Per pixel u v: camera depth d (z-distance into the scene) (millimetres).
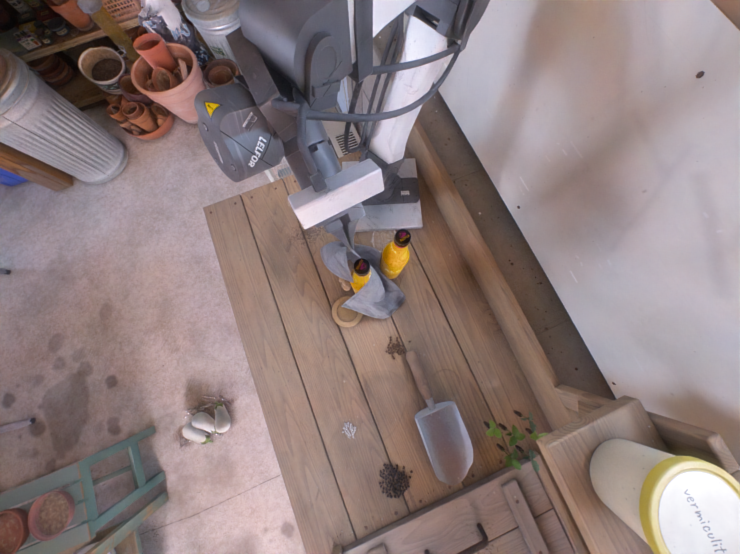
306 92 198
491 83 468
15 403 1335
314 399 527
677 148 267
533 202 484
